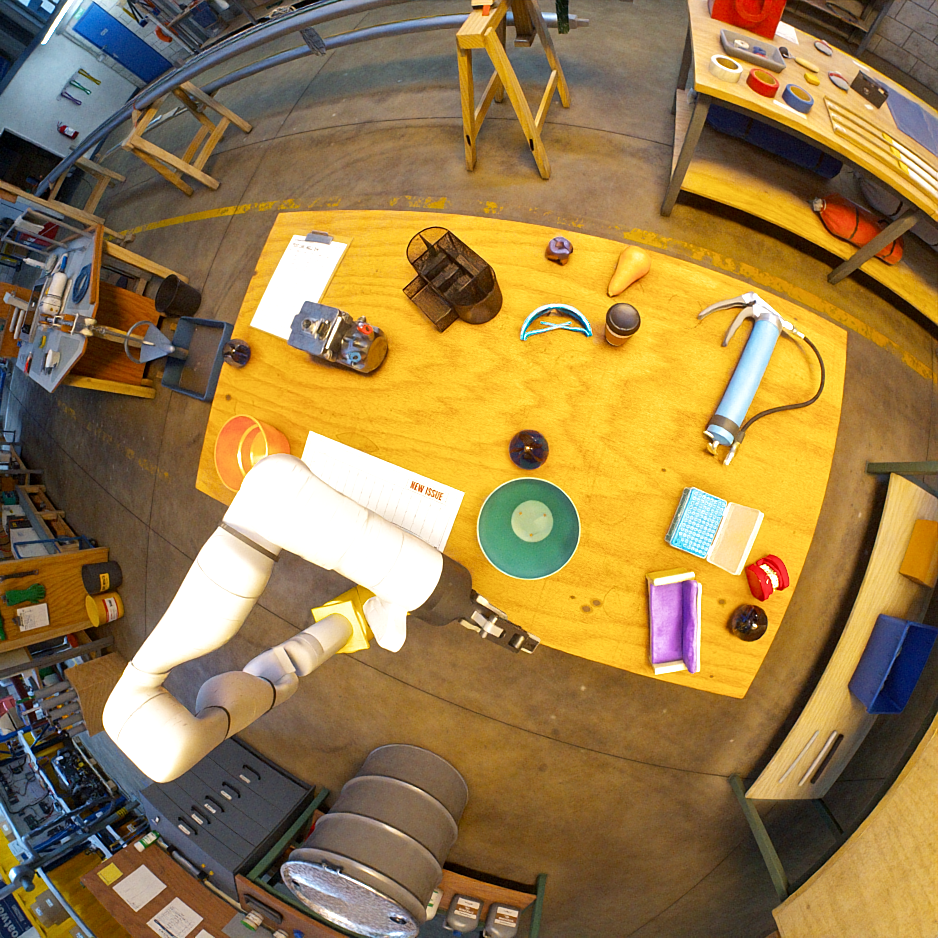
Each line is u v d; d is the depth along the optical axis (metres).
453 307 0.735
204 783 1.495
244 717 0.417
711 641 0.654
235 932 0.839
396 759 1.571
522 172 1.534
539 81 1.491
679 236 1.355
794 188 1.006
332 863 0.894
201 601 0.269
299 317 0.750
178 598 0.274
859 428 1.134
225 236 2.038
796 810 1.086
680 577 0.618
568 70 1.442
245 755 1.854
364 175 1.760
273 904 0.927
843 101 0.436
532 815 1.516
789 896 0.416
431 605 0.359
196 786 1.445
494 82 1.300
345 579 1.765
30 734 2.883
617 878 1.362
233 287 1.990
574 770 1.471
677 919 1.194
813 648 1.181
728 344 0.647
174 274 1.849
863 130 0.427
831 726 0.958
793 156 0.923
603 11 1.333
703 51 0.581
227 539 0.295
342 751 1.798
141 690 0.265
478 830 1.590
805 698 1.170
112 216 2.660
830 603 1.167
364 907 0.852
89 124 2.768
